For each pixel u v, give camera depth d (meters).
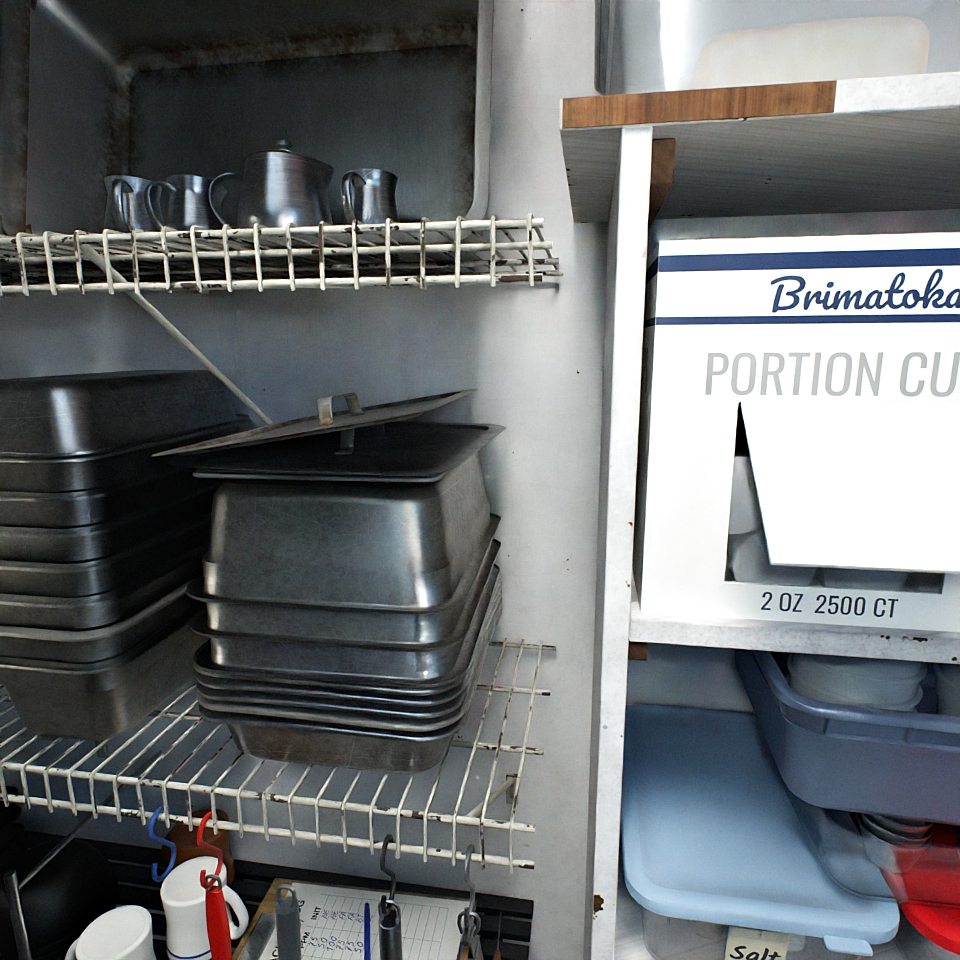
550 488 0.829
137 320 0.875
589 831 0.776
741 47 0.440
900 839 0.551
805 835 0.624
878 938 0.519
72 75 0.731
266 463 0.572
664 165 0.441
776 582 0.544
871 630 0.462
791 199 0.631
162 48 0.770
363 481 0.575
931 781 0.510
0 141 0.656
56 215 0.717
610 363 0.504
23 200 0.682
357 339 0.830
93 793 0.609
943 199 0.635
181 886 0.864
